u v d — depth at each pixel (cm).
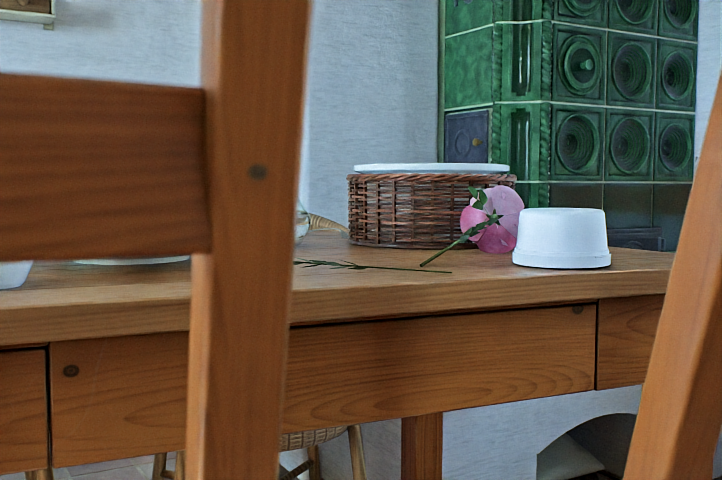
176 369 73.1
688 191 249.7
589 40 223.0
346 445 212.6
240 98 29.1
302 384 78.7
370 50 227.0
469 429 179.0
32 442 68.1
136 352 71.4
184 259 101.0
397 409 83.7
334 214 224.4
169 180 29.5
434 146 240.8
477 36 225.7
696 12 246.0
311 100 218.4
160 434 72.9
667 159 248.2
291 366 78.1
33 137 26.6
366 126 228.0
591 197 227.6
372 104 228.5
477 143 222.7
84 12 265.5
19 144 26.3
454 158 236.0
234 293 31.6
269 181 30.6
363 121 227.3
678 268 42.4
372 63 227.6
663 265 96.0
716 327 41.2
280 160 30.5
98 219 27.9
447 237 118.6
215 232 30.5
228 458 34.0
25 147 26.4
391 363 83.0
